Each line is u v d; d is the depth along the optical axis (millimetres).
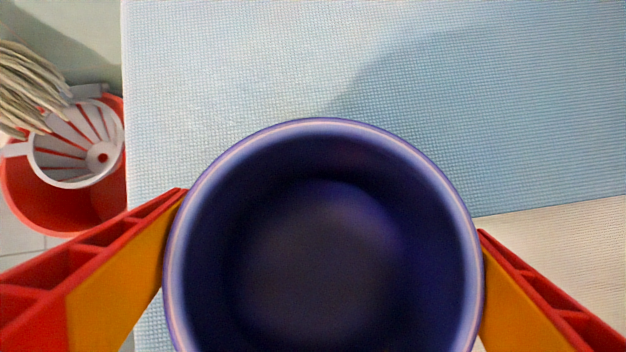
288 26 174
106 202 998
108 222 81
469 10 180
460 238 92
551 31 179
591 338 68
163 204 95
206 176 92
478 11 180
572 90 172
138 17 172
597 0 184
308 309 139
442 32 176
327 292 140
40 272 64
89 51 714
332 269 142
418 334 105
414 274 125
